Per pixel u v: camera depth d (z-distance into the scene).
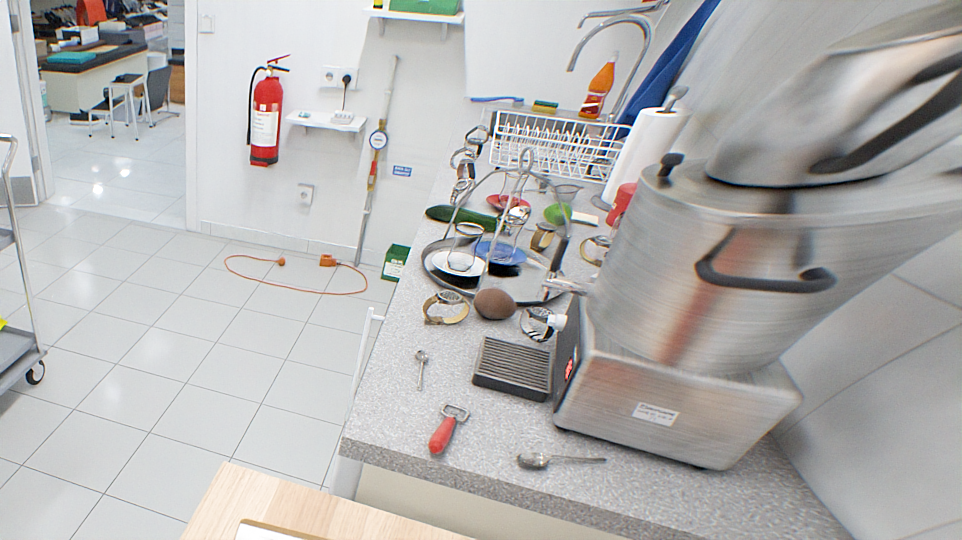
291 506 0.814
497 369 1.008
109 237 3.540
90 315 2.859
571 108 2.515
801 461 0.833
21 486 2.007
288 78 2.911
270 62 2.800
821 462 0.809
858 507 0.758
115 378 2.475
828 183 0.672
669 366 0.772
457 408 0.929
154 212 3.840
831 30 1.233
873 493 0.751
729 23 1.641
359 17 2.635
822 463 0.808
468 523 0.883
